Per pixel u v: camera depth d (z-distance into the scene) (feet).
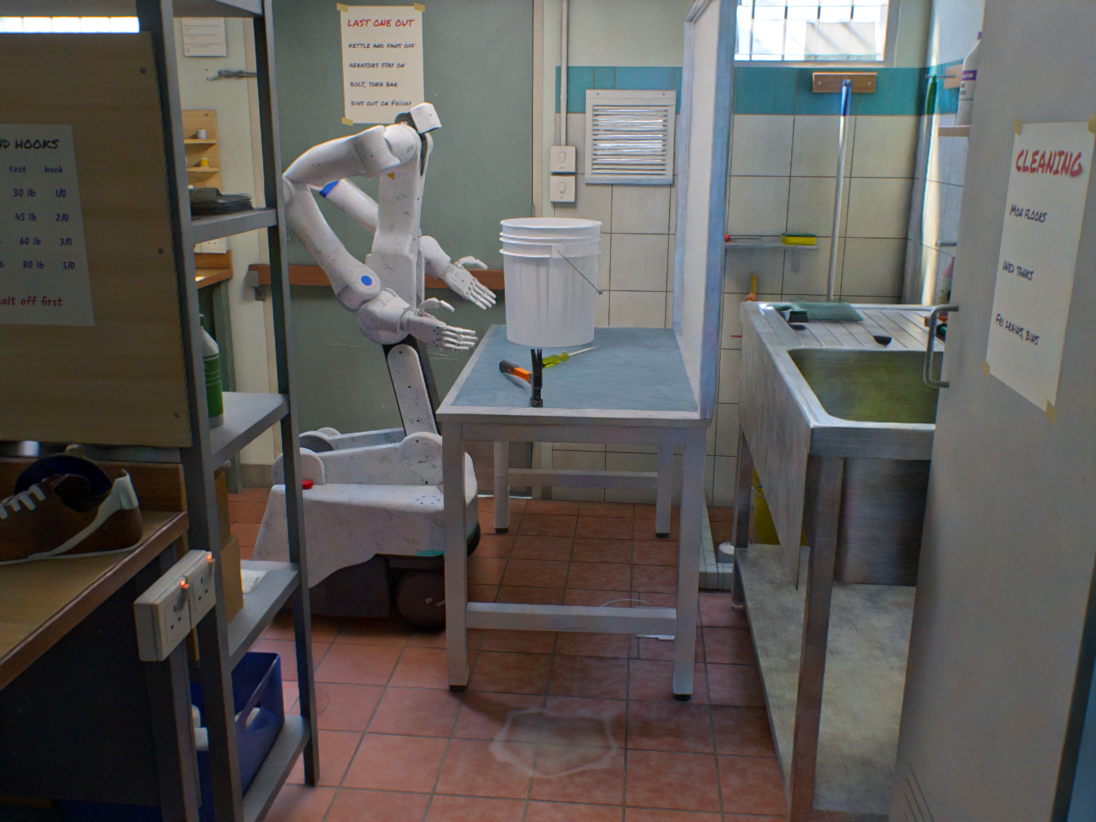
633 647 8.792
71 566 4.133
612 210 11.279
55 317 4.717
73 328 4.726
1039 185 3.641
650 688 8.145
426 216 11.502
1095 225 3.183
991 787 3.923
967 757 4.210
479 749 7.318
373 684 8.165
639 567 10.415
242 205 5.646
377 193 11.481
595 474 11.024
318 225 8.129
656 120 11.411
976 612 4.159
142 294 4.649
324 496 8.866
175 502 4.710
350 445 9.679
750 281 11.355
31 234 4.618
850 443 5.061
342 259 8.129
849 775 6.002
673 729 7.587
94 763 5.137
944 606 4.585
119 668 4.968
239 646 5.484
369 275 8.173
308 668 6.644
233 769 5.427
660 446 10.876
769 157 10.972
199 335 4.831
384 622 9.198
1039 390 3.580
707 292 7.035
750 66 10.813
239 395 6.181
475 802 6.740
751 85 10.788
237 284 11.911
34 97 4.446
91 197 4.546
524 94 11.040
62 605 3.794
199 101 11.368
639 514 11.865
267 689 6.379
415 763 7.150
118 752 5.105
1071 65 3.403
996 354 4.022
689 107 9.989
